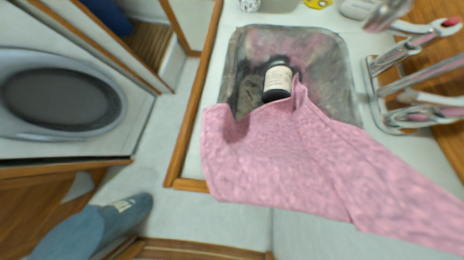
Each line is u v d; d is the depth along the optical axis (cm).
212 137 18.2
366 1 25.7
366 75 22.9
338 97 23.5
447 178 18.1
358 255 29.4
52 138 56.4
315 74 31.6
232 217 87.1
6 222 67.5
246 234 84.2
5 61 49.9
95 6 96.7
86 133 68.4
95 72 69.0
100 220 60.5
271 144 26.8
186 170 18.0
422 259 21.5
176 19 100.7
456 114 15.1
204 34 109.2
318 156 19.4
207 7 90.0
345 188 15.3
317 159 19.1
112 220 64.0
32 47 56.4
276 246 75.6
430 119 16.4
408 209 14.6
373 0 25.3
